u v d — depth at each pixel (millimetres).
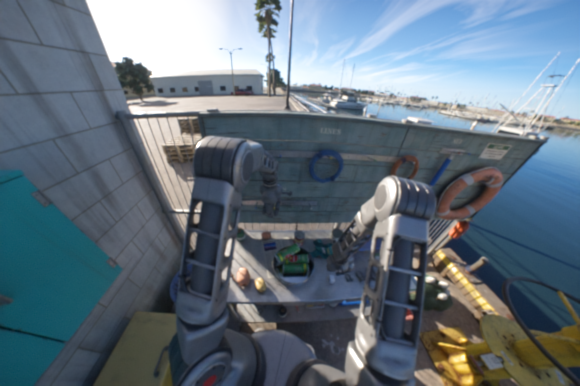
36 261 421
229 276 349
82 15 685
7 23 463
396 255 297
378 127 955
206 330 284
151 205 1308
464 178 1125
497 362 812
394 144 1023
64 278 490
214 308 289
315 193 1243
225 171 287
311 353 464
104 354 830
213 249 305
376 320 263
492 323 996
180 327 277
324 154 998
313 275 1102
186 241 298
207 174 296
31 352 395
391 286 284
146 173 1183
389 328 262
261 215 1357
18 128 520
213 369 288
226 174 289
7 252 363
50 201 454
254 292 986
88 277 570
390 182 331
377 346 247
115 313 925
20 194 389
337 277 1090
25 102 532
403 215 300
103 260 636
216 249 309
